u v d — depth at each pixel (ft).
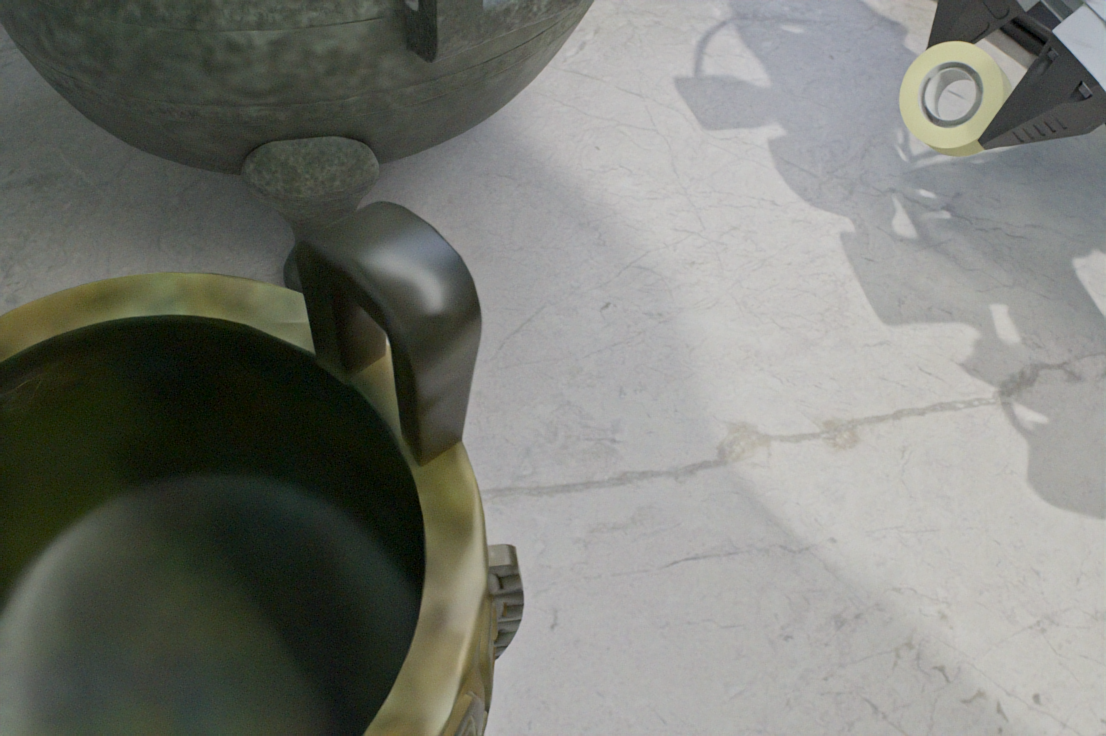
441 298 0.766
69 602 1.120
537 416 1.668
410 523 1.123
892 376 1.754
